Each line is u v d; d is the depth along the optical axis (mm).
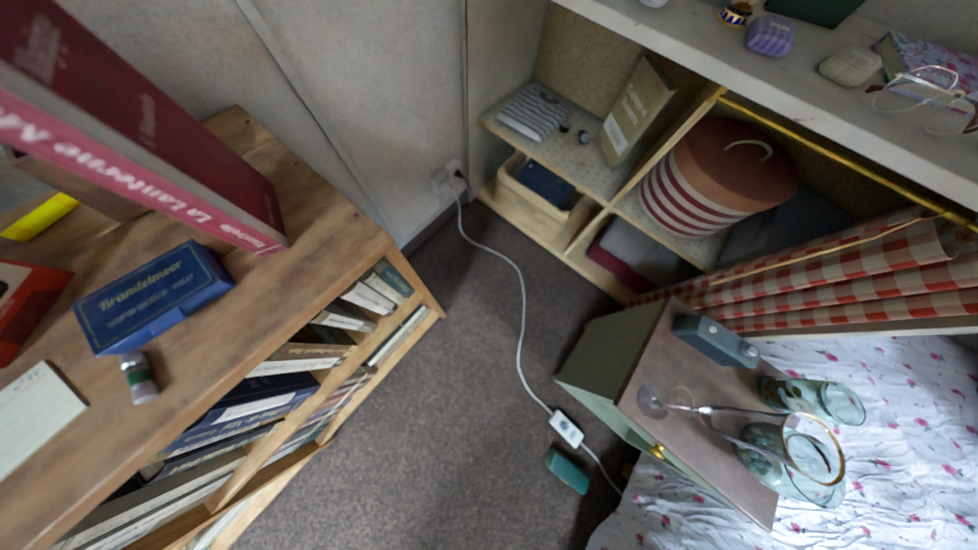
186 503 367
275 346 234
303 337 366
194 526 382
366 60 438
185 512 387
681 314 536
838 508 485
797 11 394
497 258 1072
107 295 208
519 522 735
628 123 642
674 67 628
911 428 549
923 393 557
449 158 841
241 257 251
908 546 464
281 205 278
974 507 484
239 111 327
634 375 478
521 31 685
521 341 942
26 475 176
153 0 247
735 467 432
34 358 203
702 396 474
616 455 823
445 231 1102
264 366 313
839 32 397
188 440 286
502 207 1131
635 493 645
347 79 434
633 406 456
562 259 1085
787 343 614
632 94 614
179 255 226
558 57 787
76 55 134
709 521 501
